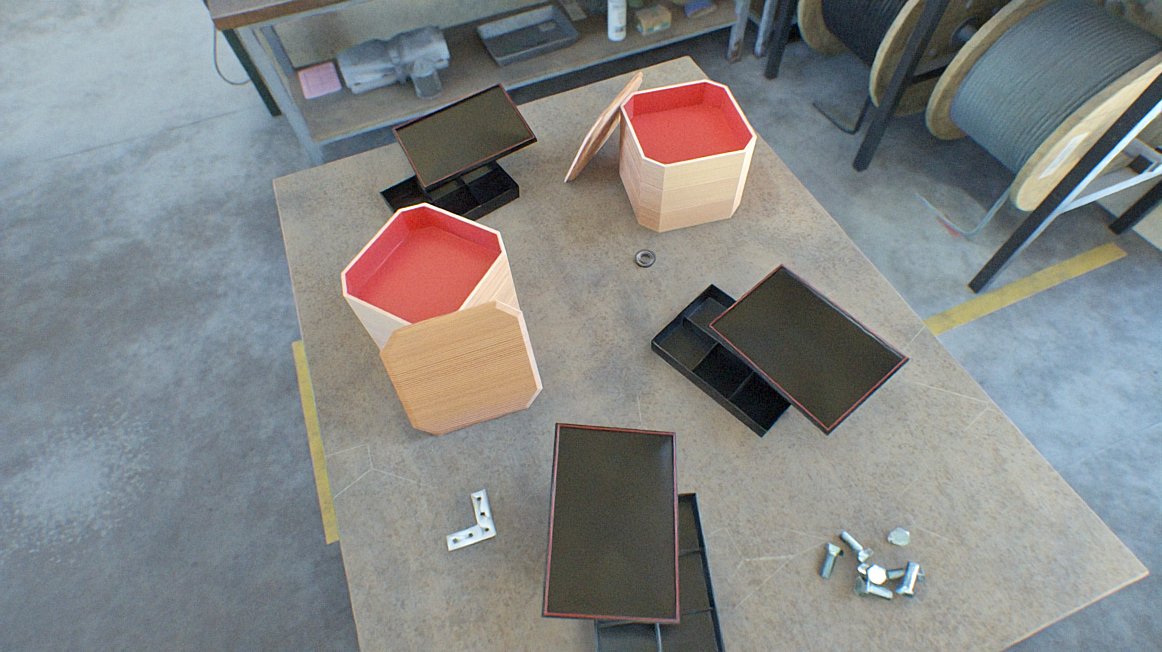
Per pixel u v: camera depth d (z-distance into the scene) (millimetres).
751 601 668
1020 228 1590
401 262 822
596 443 675
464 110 1000
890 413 782
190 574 1452
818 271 911
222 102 2449
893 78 1804
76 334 1848
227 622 1391
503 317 715
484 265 813
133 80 2547
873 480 736
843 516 714
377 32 2290
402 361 708
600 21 2313
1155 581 1371
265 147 2289
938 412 781
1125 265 1842
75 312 1894
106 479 1591
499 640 656
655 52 2523
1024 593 663
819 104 2273
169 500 1553
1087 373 1651
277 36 2092
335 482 760
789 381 725
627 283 912
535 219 989
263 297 1899
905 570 660
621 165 1007
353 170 1070
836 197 2039
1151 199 1785
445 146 972
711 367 827
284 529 1501
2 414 1709
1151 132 1658
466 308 700
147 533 1510
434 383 738
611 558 619
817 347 739
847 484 734
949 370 813
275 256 1990
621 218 983
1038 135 1564
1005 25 1589
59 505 1559
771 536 705
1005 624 647
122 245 2041
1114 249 1875
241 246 2019
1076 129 1457
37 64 2623
